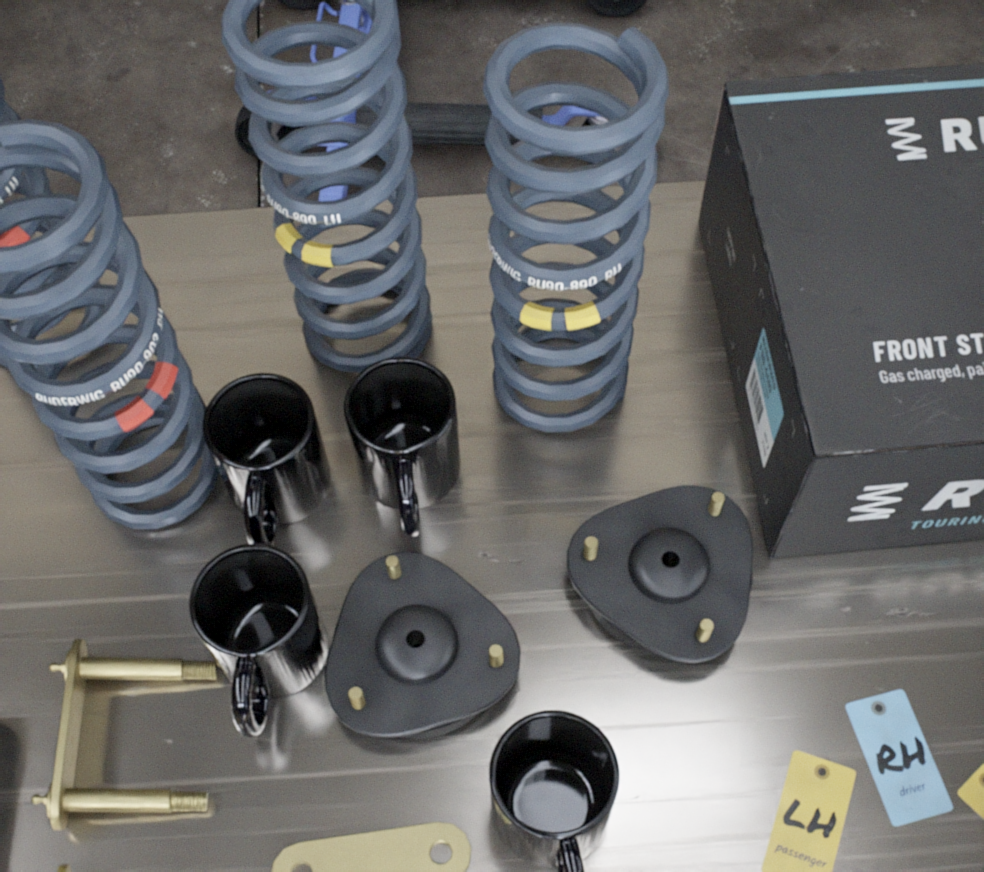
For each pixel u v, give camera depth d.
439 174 2.255
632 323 0.971
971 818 0.859
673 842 0.857
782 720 0.896
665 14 2.436
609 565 0.926
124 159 2.292
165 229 1.124
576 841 0.781
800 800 0.868
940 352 0.847
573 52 2.393
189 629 0.940
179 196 2.246
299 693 0.914
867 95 0.960
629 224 0.834
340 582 0.956
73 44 2.440
